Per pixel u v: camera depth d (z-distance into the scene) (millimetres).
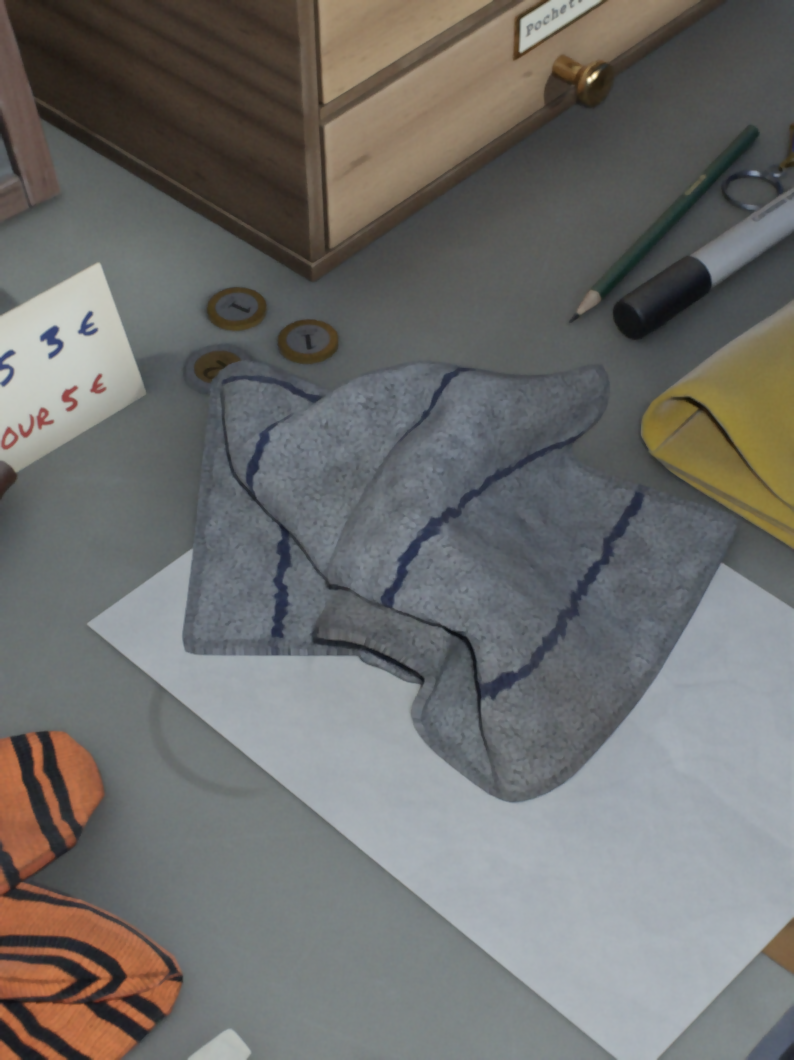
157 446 720
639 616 655
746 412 684
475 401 645
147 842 601
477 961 572
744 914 581
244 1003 563
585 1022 557
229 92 752
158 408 734
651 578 667
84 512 697
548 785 599
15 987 538
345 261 792
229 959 573
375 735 628
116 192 824
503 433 650
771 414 688
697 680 642
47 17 813
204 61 752
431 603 599
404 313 769
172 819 607
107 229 807
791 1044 553
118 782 617
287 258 785
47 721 634
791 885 588
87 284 710
